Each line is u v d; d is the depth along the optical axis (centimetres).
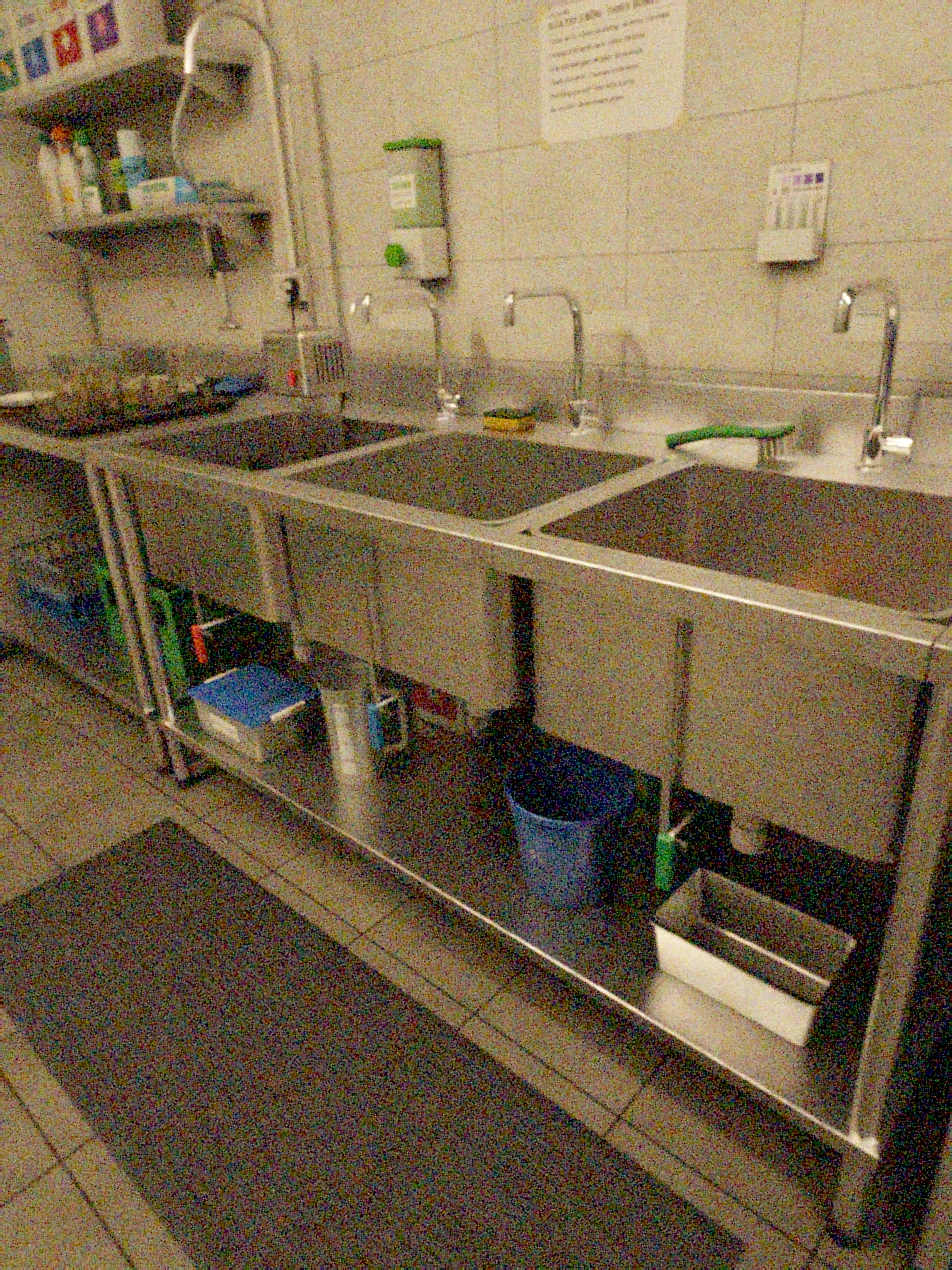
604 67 148.1
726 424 152.2
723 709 99.3
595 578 99.4
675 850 155.4
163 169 245.1
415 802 173.1
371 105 185.8
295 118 202.7
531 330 177.3
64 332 296.2
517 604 122.3
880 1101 100.3
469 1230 115.4
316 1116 131.9
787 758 95.7
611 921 140.0
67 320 296.0
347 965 159.6
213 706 192.8
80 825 205.5
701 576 93.7
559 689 116.5
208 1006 152.6
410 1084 136.2
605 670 109.7
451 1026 146.5
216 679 204.8
